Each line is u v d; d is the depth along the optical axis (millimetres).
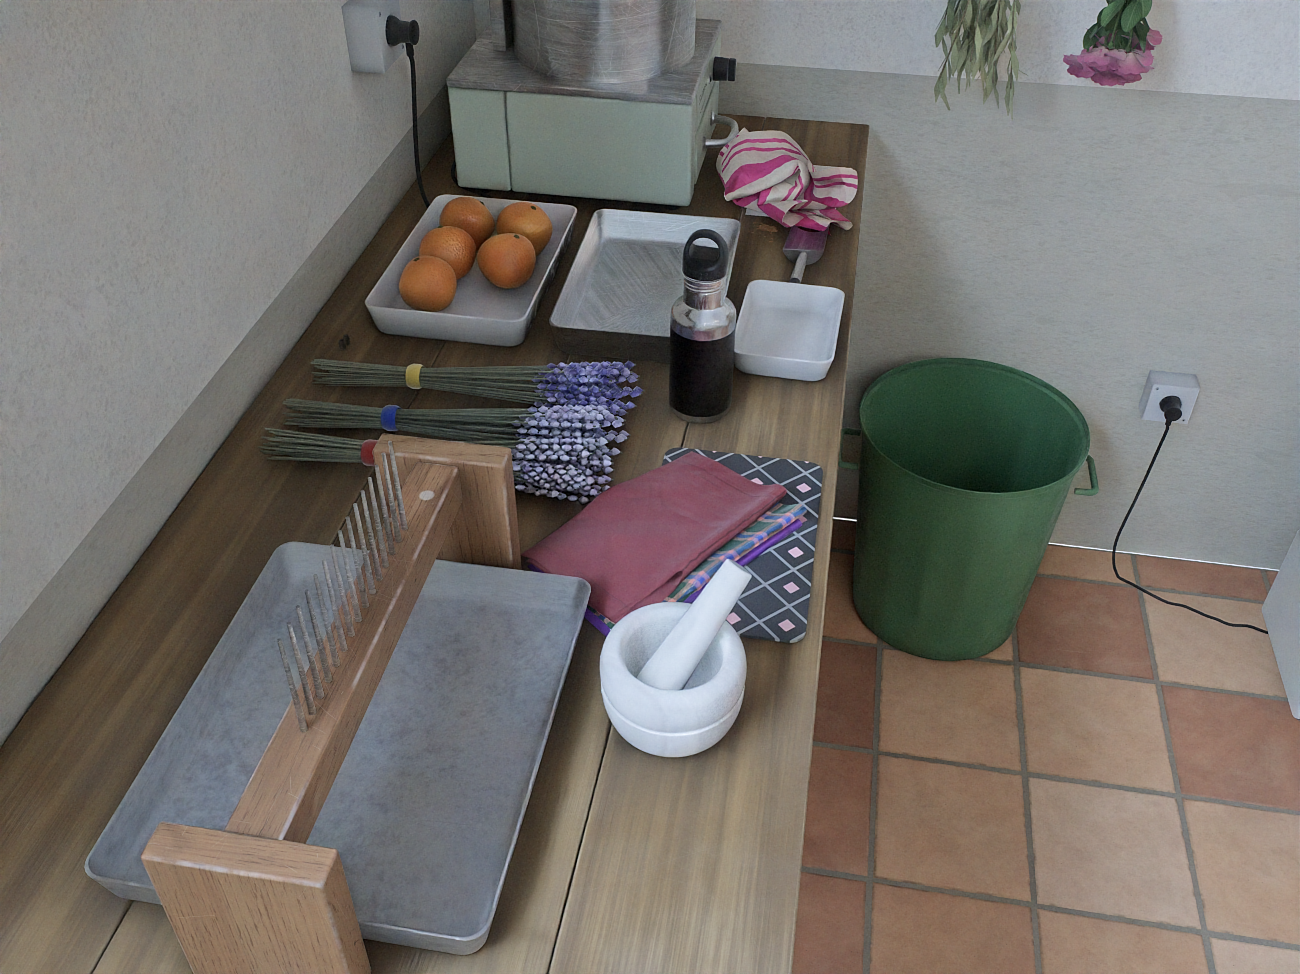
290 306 1453
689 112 1621
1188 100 1897
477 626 1102
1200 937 1829
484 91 1654
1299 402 2196
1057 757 2083
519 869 915
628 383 1404
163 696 1043
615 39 1604
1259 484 2322
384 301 1501
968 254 2125
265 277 1381
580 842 937
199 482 1263
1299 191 1957
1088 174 1998
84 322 1057
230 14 1240
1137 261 2079
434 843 927
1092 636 2300
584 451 1215
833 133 1938
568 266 1611
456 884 901
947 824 1978
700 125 1721
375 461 1070
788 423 1346
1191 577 2424
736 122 1803
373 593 933
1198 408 2240
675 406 1340
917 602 2158
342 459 1265
